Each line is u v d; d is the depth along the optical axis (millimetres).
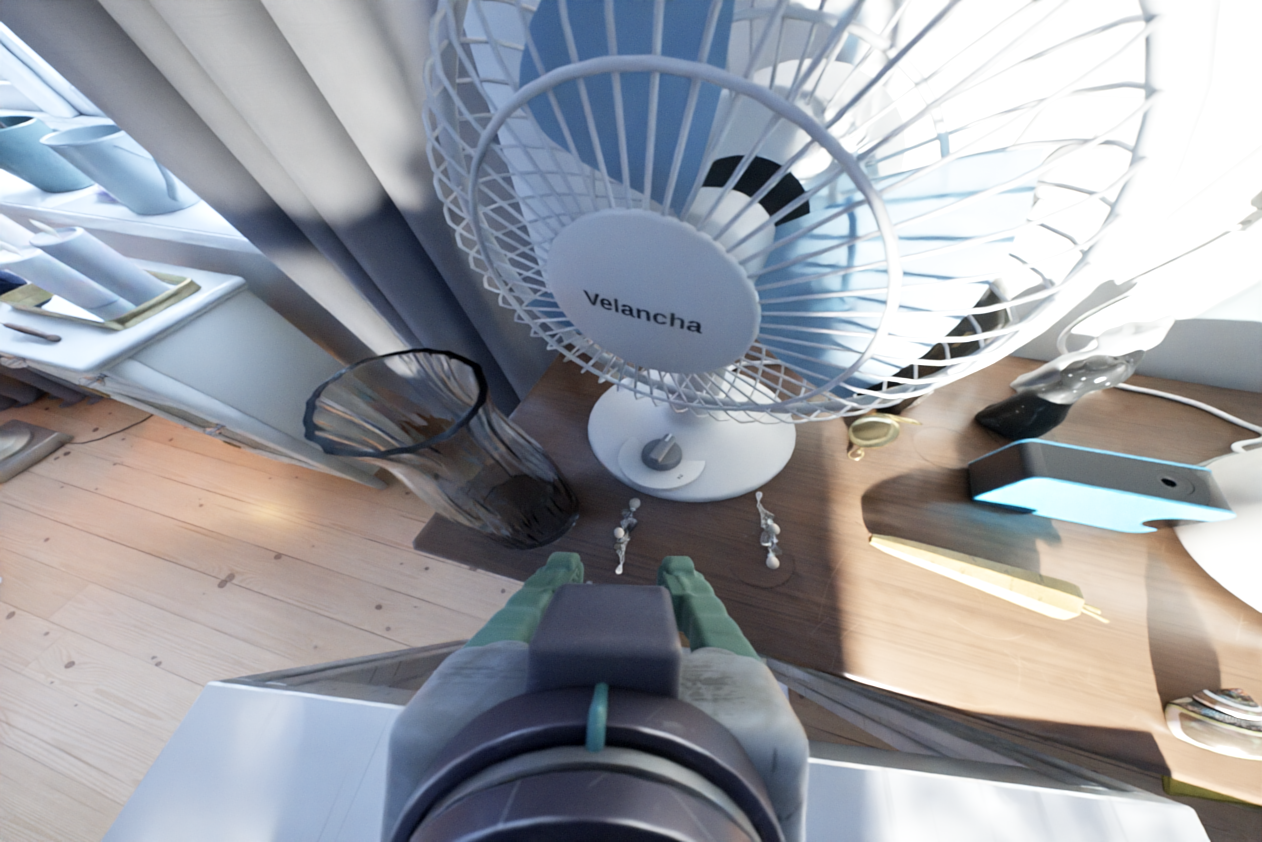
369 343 504
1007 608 275
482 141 112
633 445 335
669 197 101
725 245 134
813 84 140
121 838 208
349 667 330
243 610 1021
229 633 989
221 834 208
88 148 603
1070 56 241
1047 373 365
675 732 72
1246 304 339
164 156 287
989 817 205
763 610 278
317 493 1225
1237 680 247
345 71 217
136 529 1165
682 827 57
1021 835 201
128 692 917
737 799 71
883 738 404
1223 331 365
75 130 639
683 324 136
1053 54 242
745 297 116
